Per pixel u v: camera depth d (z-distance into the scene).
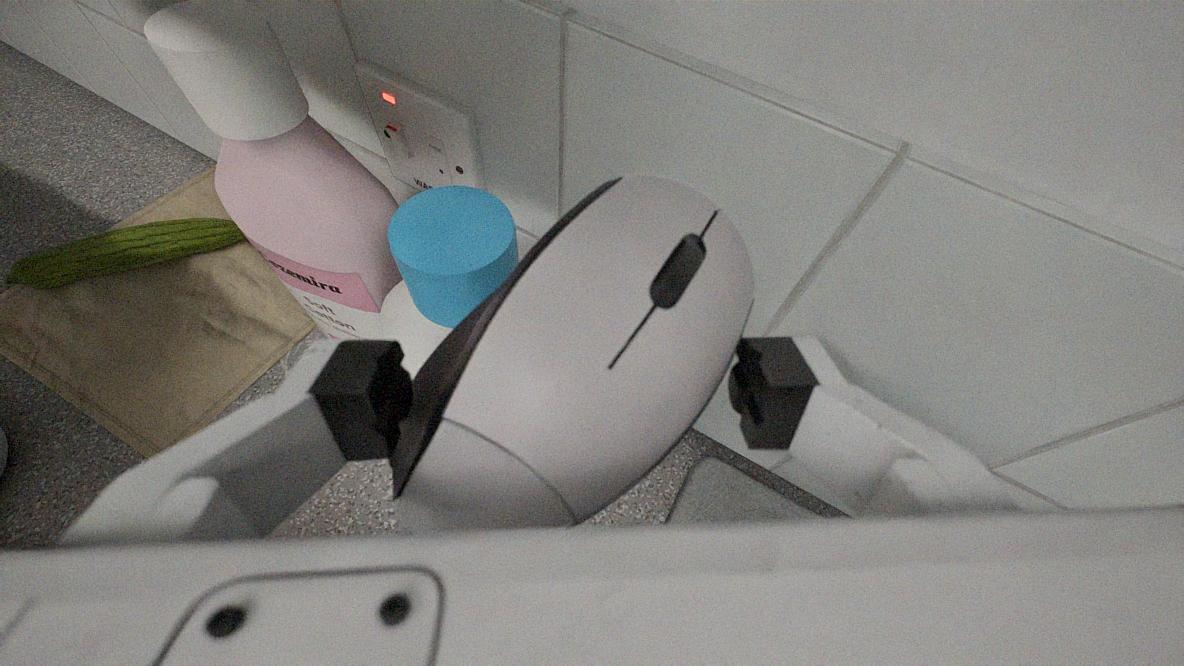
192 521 0.056
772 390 0.082
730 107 0.193
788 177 0.202
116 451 0.368
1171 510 0.055
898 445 0.072
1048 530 0.051
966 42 0.148
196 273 0.459
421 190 0.344
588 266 0.078
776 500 0.398
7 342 0.404
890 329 0.235
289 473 0.076
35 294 0.429
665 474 0.404
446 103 0.267
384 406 0.087
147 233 0.432
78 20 0.445
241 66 0.193
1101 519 0.053
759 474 0.413
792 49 0.174
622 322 0.075
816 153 0.189
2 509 0.340
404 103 0.281
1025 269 0.181
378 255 0.271
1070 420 0.221
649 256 0.082
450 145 0.288
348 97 0.320
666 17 0.188
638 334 0.076
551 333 0.073
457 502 0.081
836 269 0.225
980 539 0.050
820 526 0.051
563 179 0.273
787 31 0.171
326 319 0.335
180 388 0.398
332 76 0.311
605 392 0.072
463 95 0.264
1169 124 0.139
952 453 0.069
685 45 0.192
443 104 0.267
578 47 0.207
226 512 0.061
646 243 0.083
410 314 0.219
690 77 0.192
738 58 0.186
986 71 0.151
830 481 0.086
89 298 0.433
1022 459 0.254
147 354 0.411
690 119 0.205
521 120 0.256
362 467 0.381
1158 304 0.167
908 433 0.072
